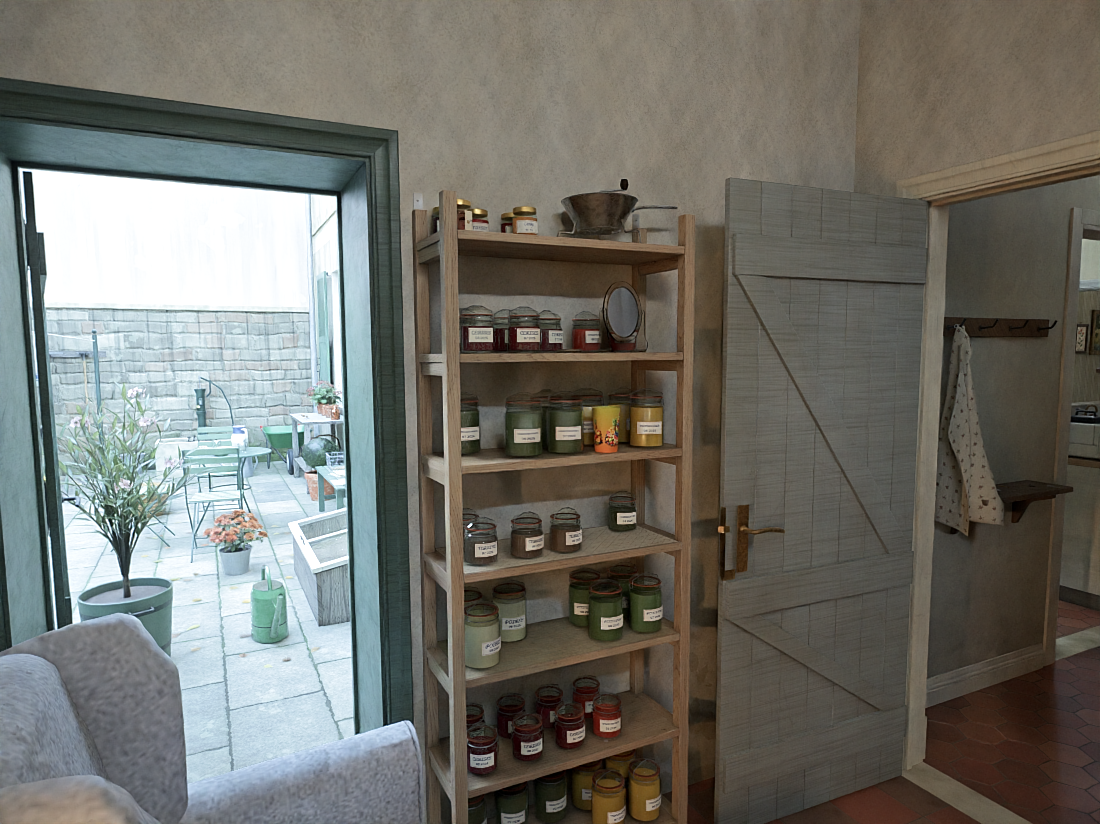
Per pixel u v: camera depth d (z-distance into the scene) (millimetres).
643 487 2285
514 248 1859
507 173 2027
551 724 2114
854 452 2306
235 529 4882
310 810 1548
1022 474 3263
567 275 2140
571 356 1856
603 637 2023
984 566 3194
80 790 830
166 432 9706
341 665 3522
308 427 7813
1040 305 3214
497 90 1993
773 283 2127
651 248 1936
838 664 2361
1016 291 3126
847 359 2277
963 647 3175
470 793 1830
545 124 2066
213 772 2624
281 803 1520
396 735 1691
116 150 1737
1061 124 1998
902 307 2358
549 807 2128
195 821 1444
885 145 2508
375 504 1947
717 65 2317
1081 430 4225
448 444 1724
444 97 1928
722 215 2378
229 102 1700
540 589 2190
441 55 1915
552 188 2094
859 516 2360
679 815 2151
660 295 2295
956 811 2371
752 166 2417
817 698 2353
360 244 1959
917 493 2508
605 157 2163
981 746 2760
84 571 5098
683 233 1988
